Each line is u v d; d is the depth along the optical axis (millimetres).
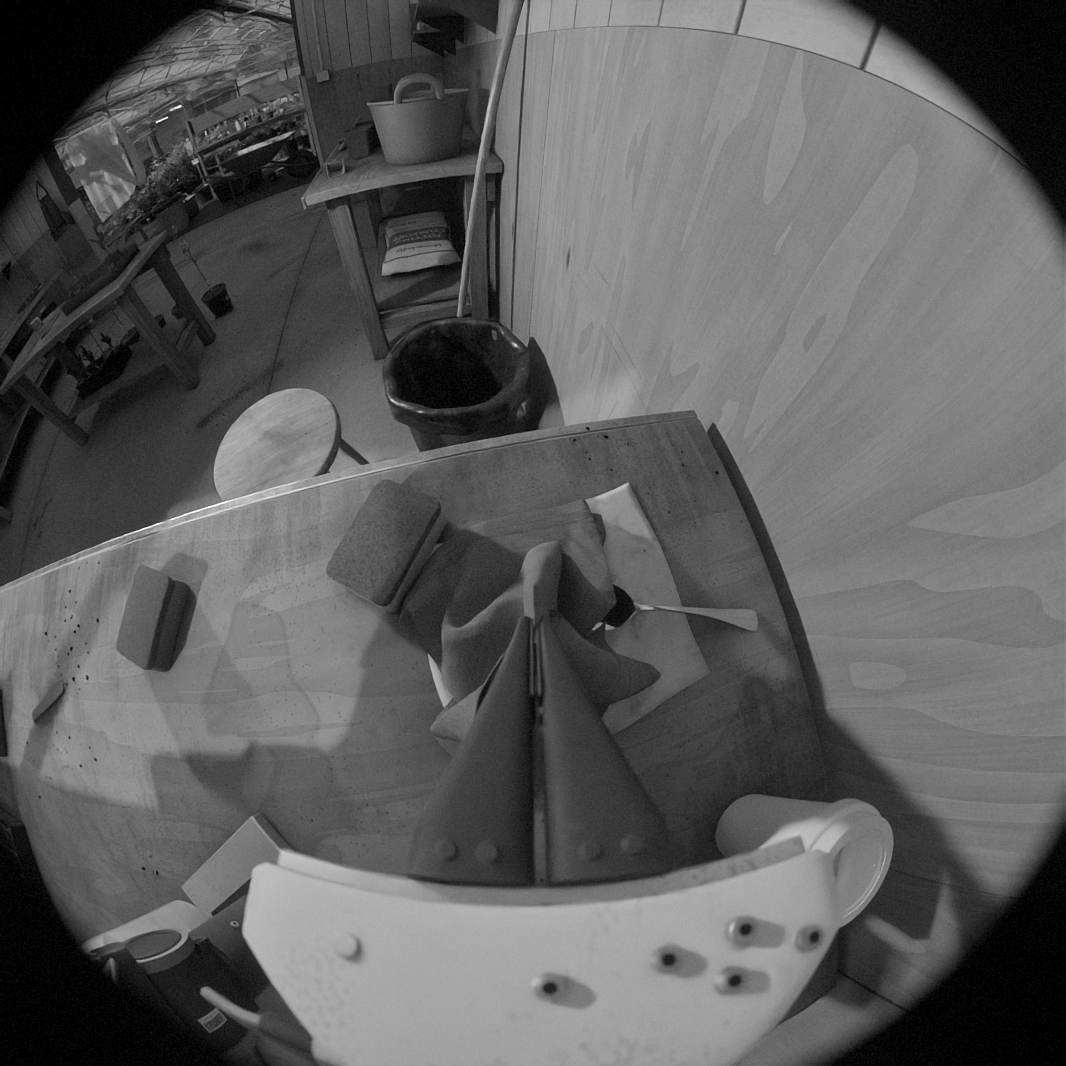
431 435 948
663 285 387
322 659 259
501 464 332
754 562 311
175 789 194
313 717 241
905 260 120
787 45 82
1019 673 86
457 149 844
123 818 164
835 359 206
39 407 874
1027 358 67
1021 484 89
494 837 64
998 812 70
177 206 2148
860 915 154
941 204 76
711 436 388
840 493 234
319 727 239
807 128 126
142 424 1342
